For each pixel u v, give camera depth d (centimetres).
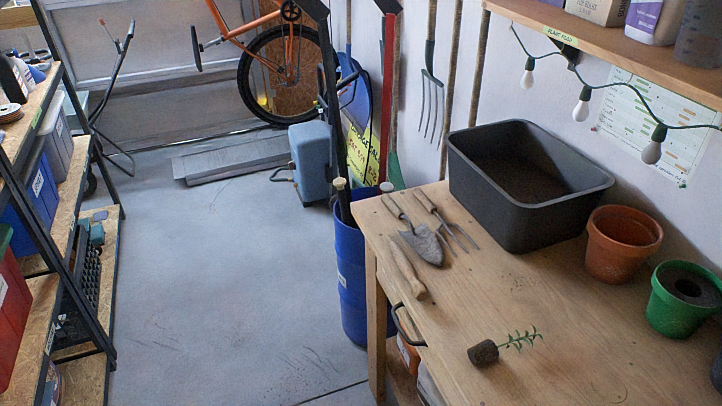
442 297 102.2
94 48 294.2
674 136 95.3
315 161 258.7
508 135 135.2
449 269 109.1
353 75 232.5
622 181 111.0
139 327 208.3
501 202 107.6
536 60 130.0
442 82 184.3
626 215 106.0
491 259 111.5
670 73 69.4
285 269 236.6
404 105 225.4
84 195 290.1
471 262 110.8
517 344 91.8
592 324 95.3
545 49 125.5
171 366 191.7
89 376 177.1
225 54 325.8
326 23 141.5
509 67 142.1
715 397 81.4
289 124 320.5
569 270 107.9
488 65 152.3
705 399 81.2
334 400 178.4
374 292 140.5
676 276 91.8
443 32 174.6
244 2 307.3
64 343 186.2
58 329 181.6
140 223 269.4
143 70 312.3
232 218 271.4
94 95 309.8
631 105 103.4
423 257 110.8
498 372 86.9
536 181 125.5
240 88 294.1
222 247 251.1
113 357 193.5
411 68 208.4
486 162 133.8
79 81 301.3
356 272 171.4
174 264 241.1
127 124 328.4
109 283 217.1
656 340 91.6
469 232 119.7
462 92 171.7
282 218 270.5
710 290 88.7
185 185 300.4
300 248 249.2
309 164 258.4
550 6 101.8
